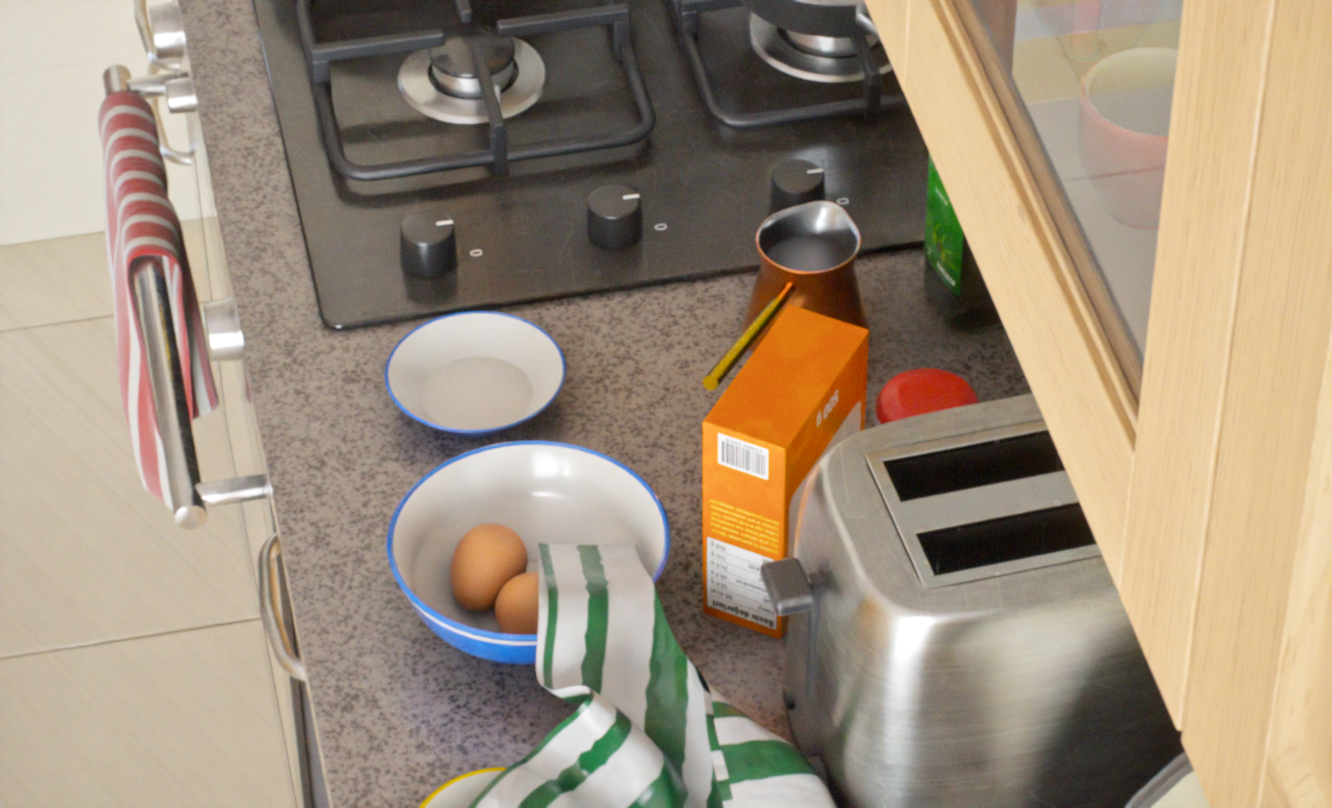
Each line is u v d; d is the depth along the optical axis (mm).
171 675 3303
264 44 2498
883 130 2421
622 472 2104
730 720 1951
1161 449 1256
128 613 3362
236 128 2439
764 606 2072
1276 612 1156
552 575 2042
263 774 3214
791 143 2412
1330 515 1108
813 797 1922
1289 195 1085
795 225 2255
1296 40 1058
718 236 2342
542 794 1935
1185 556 1247
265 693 3286
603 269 2319
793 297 2223
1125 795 1946
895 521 1883
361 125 2430
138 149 2698
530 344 2250
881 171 2389
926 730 1878
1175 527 1253
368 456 2201
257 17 2521
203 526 3445
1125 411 1309
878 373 2252
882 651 1851
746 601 2077
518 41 2492
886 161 2397
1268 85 1089
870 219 2353
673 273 2315
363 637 2090
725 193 2374
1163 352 1237
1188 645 1260
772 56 2477
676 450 2203
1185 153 1180
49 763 3226
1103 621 1855
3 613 3363
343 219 2358
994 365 2257
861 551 1868
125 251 2624
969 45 1463
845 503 1894
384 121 2433
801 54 2477
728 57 2482
